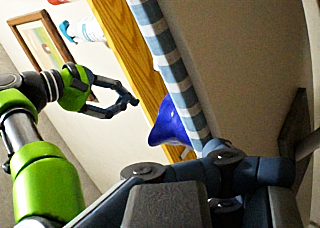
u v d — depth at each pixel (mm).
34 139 439
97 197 2029
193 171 121
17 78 576
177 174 121
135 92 846
